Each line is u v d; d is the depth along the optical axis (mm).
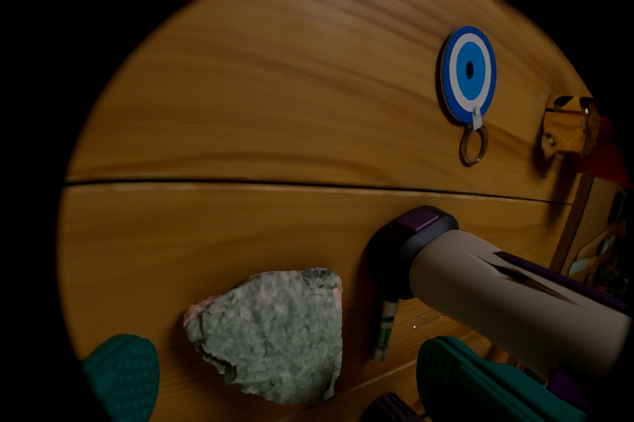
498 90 168
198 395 130
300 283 114
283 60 95
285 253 127
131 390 61
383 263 146
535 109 203
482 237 227
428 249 135
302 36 94
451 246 131
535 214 278
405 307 202
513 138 199
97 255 84
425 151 152
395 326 204
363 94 118
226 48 83
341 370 188
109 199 81
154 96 77
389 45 115
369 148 131
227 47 83
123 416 55
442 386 80
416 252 139
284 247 126
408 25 115
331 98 111
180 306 109
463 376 67
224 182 103
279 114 102
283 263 129
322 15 94
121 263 90
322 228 134
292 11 88
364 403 226
